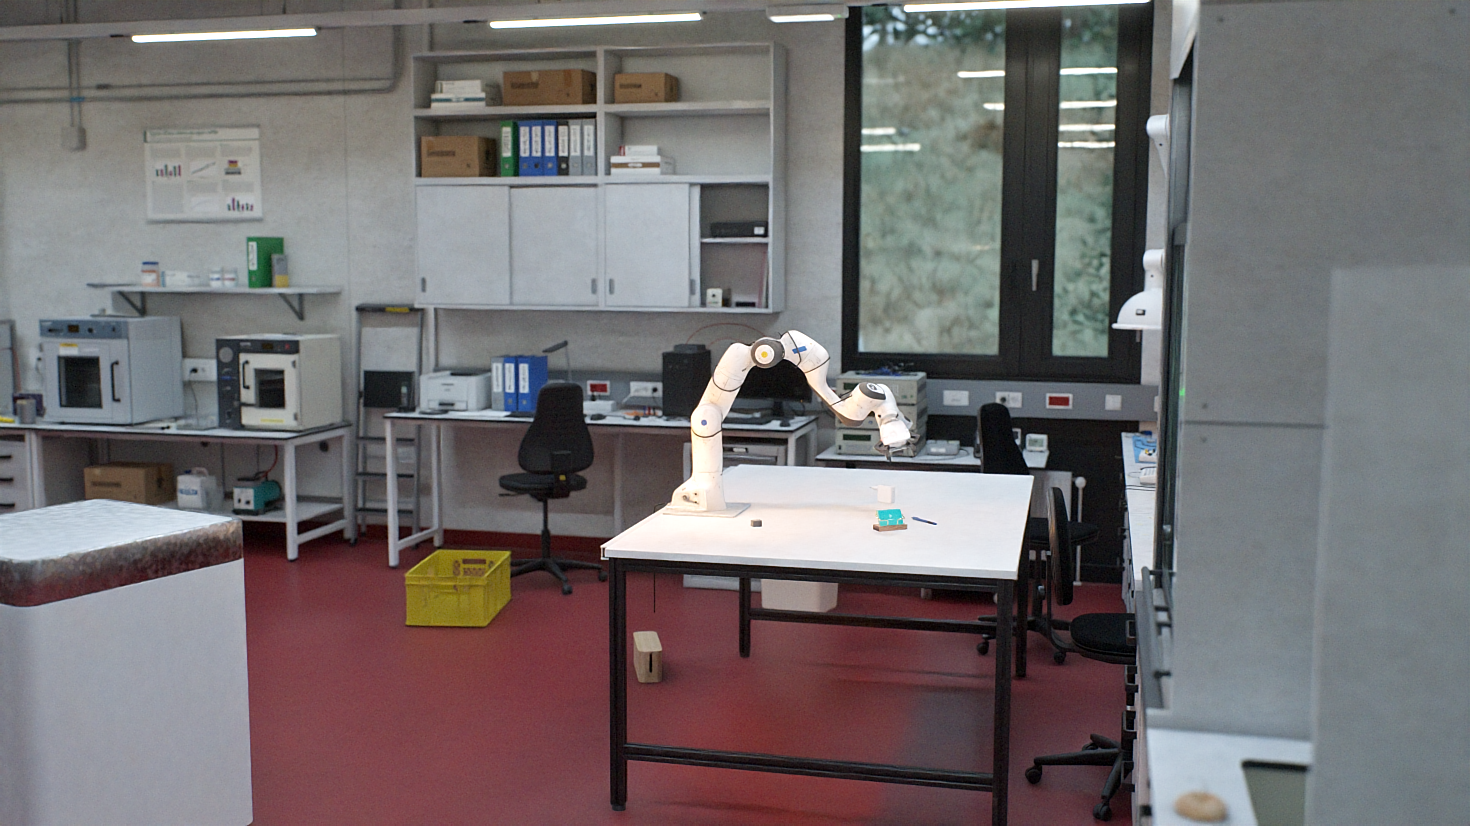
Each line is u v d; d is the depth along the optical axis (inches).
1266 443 104.34
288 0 344.45
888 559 172.80
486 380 328.48
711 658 251.50
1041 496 308.97
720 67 318.49
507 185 321.49
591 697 229.07
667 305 315.00
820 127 315.26
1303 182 101.83
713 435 200.77
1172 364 147.30
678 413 313.28
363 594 297.78
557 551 341.59
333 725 214.98
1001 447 262.47
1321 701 78.09
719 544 181.38
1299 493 104.13
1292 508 104.37
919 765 199.05
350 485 352.40
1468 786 76.65
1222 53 102.27
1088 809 183.44
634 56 322.67
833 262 317.73
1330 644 77.66
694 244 312.81
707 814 181.31
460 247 325.99
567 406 295.40
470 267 325.89
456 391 324.47
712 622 276.17
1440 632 76.18
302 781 192.11
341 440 350.09
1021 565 239.11
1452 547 75.58
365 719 217.81
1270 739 105.99
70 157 364.50
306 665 246.26
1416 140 99.69
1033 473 308.75
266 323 355.33
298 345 328.68
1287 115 101.62
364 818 179.60
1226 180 103.11
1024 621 240.00
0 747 151.50
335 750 204.16
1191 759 101.70
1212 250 103.86
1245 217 103.06
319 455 352.18
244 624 172.58
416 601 272.08
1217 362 104.60
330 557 333.96
